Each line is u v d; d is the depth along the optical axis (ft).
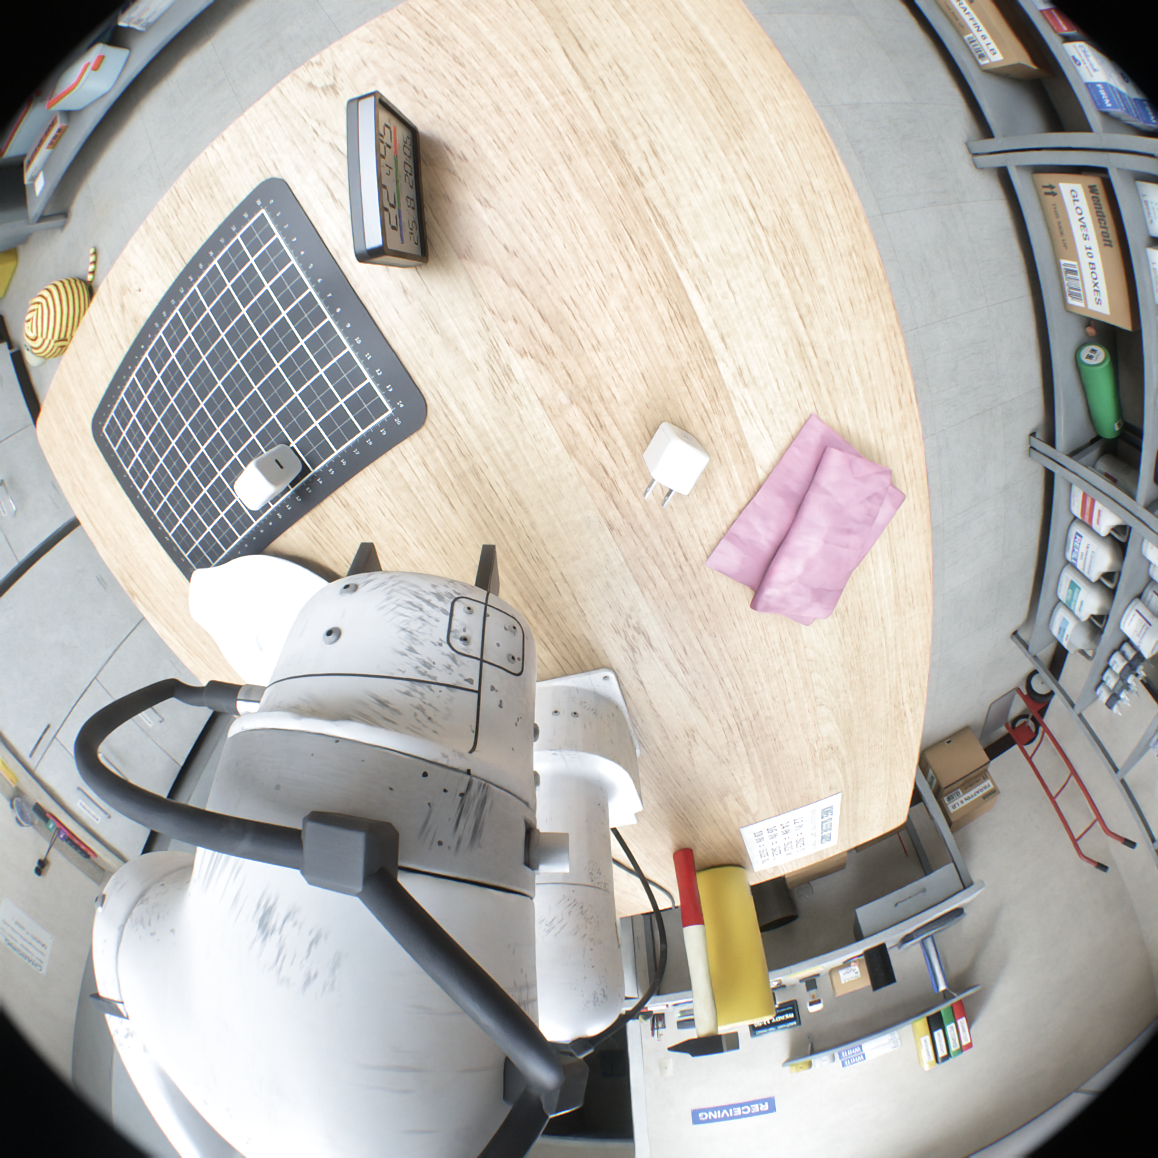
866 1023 3.913
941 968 3.324
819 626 1.253
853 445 0.971
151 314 0.687
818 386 0.901
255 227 0.641
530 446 0.967
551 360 0.874
